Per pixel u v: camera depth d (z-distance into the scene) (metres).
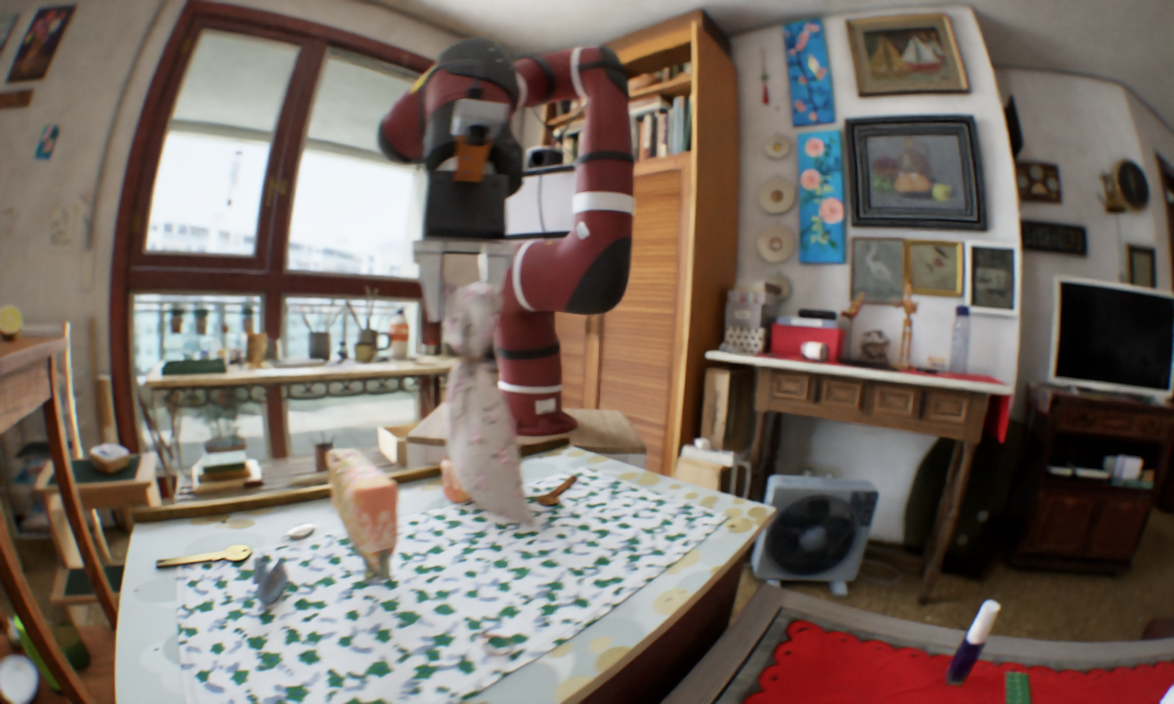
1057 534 0.891
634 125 1.670
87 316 0.730
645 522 0.426
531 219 0.856
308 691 0.143
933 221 1.240
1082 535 0.803
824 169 1.516
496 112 0.267
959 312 1.127
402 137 0.402
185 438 1.785
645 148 1.617
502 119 0.269
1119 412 0.751
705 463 1.452
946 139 1.170
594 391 1.800
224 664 0.131
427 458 0.741
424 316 1.962
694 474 1.467
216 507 0.286
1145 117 0.652
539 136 2.163
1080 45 0.706
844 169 1.482
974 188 1.112
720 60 1.599
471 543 0.353
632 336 1.676
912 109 1.254
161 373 0.812
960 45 1.045
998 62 1.207
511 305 0.779
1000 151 1.034
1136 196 0.786
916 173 1.277
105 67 0.533
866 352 1.367
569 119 1.943
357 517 0.235
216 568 0.213
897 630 0.309
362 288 1.696
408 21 1.596
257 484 1.108
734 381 1.708
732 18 1.608
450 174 0.317
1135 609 0.396
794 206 1.639
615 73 0.643
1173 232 0.674
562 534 0.390
